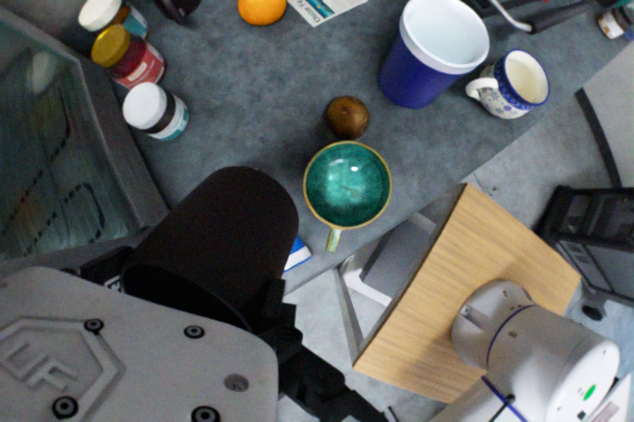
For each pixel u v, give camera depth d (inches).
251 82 14.07
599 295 46.00
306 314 50.50
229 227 4.90
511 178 50.99
